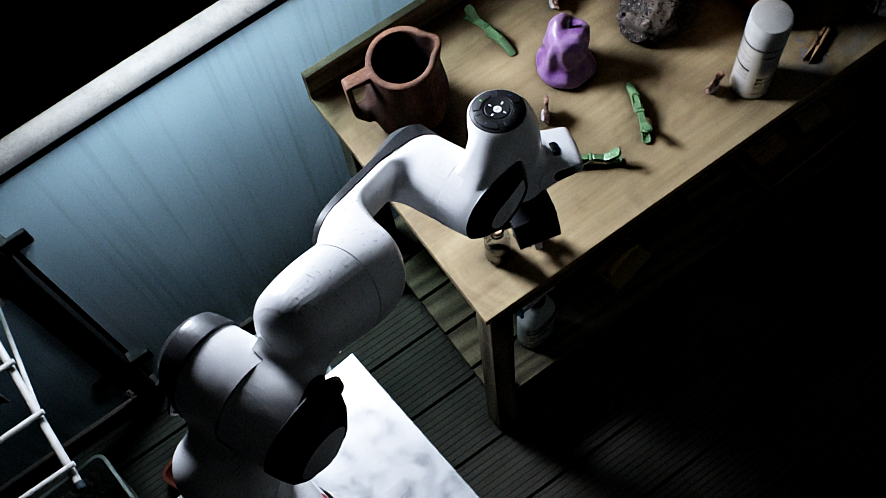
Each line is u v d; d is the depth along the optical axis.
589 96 1.875
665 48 1.898
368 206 1.388
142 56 1.676
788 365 2.568
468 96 1.889
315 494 1.495
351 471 1.863
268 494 1.303
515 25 1.932
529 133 1.422
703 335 2.606
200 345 1.212
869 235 2.665
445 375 2.612
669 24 1.847
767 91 1.855
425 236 1.806
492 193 1.409
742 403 2.544
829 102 2.514
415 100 1.740
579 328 2.372
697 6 1.923
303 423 1.175
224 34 1.695
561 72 1.851
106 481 2.574
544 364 2.349
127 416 2.625
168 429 2.608
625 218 1.795
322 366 1.218
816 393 2.541
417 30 1.732
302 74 1.844
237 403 1.186
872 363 2.557
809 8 1.908
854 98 2.514
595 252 1.905
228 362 1.199
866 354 2.565
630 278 2.397
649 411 2.552
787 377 2.559
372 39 1.870
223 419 1.194
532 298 1.900
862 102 2.509
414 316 2.667
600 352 2.608
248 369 1.196
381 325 2.664
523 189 1.457
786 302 2.621
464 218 1.417
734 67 1.822
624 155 1.833
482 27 1.916
